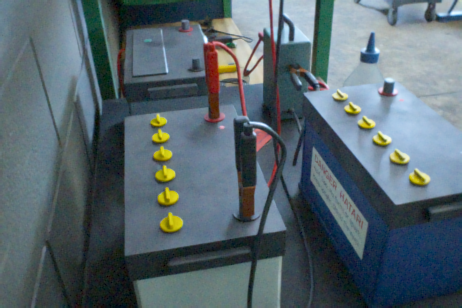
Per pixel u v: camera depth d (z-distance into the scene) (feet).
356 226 2.144
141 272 1.610
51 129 2.270
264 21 10.534
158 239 1.614
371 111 2.357
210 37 7.684
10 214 1.541
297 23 10.361
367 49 2.720
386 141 2.076
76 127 2.925
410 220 1.811
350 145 2.093
